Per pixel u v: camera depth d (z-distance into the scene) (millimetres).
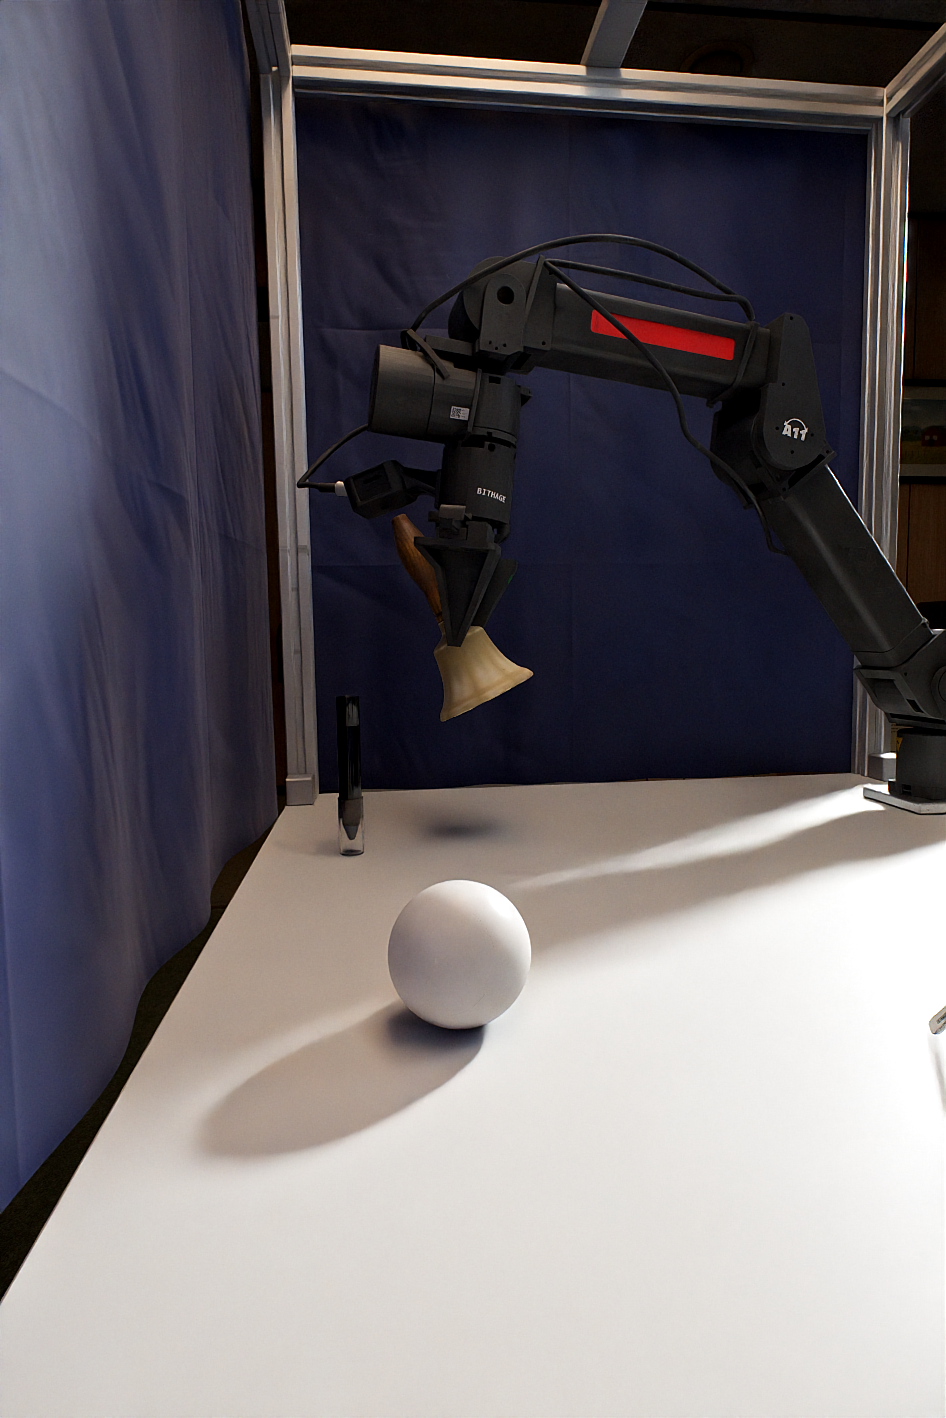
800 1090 284
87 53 324
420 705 861
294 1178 242
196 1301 197
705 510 882
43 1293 201
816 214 875
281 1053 316
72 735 272
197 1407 170
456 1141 259
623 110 818
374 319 831
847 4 1492
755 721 916
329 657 858
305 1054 315
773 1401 169
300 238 812
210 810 535
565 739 894
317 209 813
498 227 835
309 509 839
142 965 375
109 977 300
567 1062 306
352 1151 254
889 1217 222
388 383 577
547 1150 253
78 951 274
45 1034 253
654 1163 246
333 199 814
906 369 2901
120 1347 185
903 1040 318
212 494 566
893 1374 175
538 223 837
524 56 2048
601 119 835
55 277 268
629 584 881
